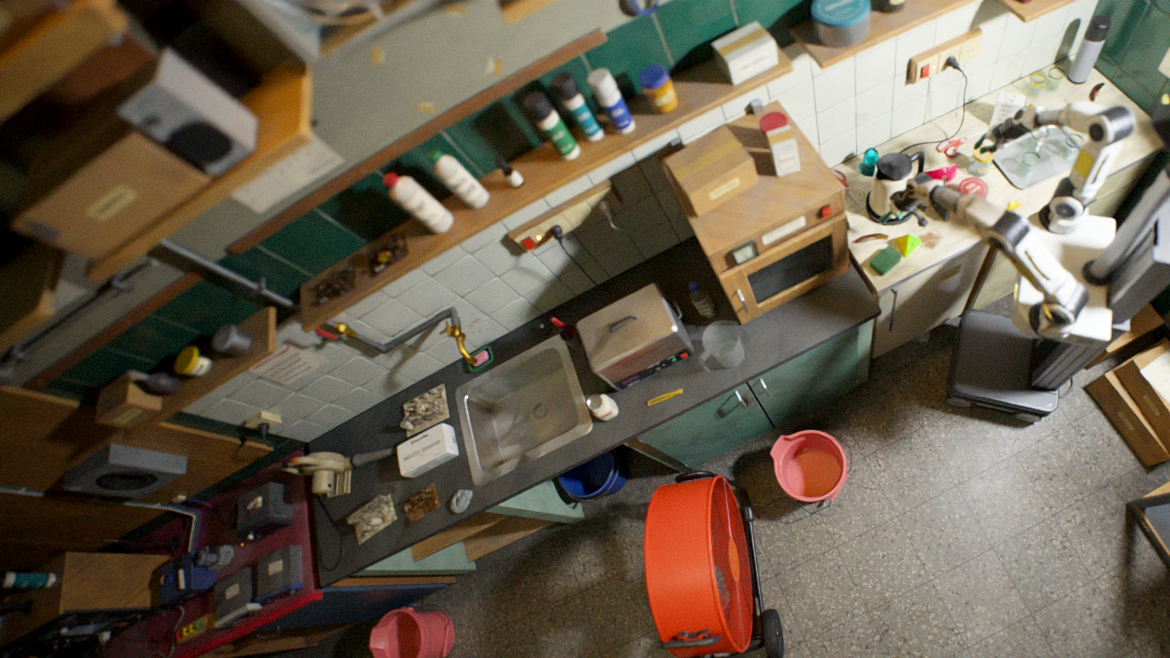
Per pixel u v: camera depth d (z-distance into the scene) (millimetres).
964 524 2197
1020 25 1710
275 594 1768
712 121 1568
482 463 1859
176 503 1967
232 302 1355
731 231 1440
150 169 780
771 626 2034
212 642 1810
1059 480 2174
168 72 717
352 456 1900
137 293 1197
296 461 1747
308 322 1348
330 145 1137
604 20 1177
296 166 1137
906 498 2291
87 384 1340
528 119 1313
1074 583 2015
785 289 1815
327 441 2028
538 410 2054
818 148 1862
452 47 1082
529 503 2133
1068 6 1715
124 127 747
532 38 1142
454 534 2208
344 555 1817
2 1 505
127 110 699
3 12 512
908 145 1952
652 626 2311
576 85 1206
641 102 1368
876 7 1354
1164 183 1067
